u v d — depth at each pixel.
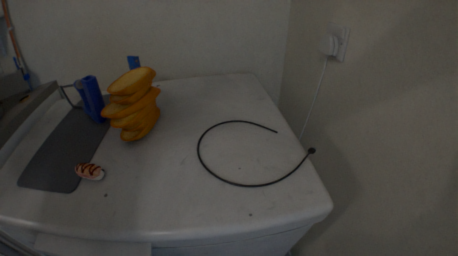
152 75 0.355
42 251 0.172
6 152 0.310
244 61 0.698
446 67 0.145
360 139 0.363
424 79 0.188
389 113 0.274
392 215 0.264
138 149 0.340
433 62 0.165
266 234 0.254
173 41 0.603
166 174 0.295
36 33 0.423
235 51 0.667
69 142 0.346
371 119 0.324
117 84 0.294
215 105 0.460
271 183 0.278
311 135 0.587
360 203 0.363
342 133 0.427
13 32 0.371
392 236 0.255
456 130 0.143
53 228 0.194
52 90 0.549
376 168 0.316
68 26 0.461
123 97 0.295
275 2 0.561
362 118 0.351
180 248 0.259
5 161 0.302
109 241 0.213
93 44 0.535
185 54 0.643
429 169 0.191
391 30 0.228
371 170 0.331
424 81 0.189
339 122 0.435
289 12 0.589
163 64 0.651
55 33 0.457
